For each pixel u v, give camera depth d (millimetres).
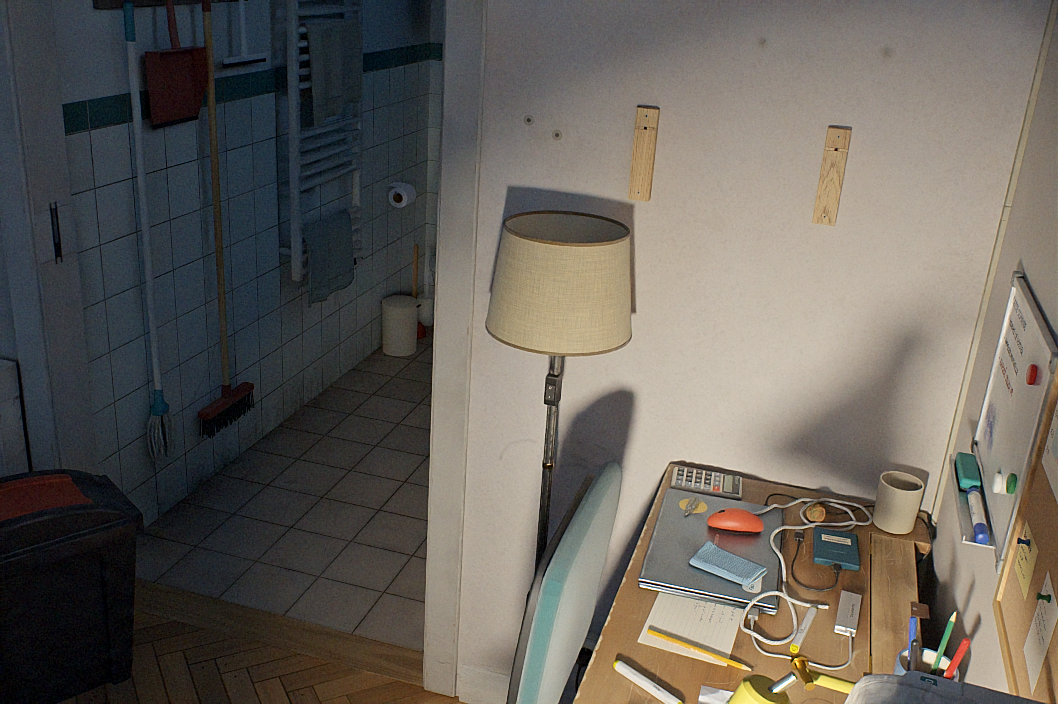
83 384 2657
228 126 3166
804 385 1987
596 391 2122
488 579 2361
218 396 3366
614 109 1919
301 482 3413
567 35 1900
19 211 2388
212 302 3242
